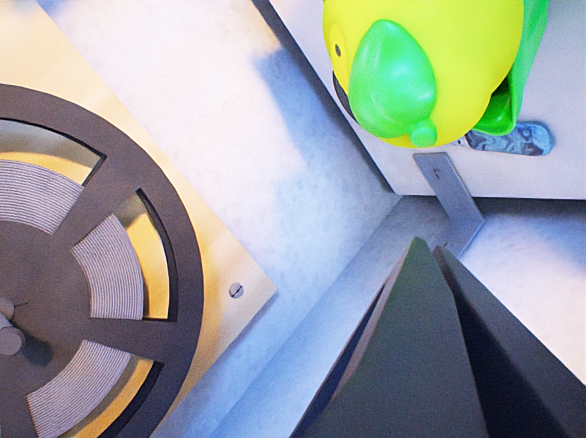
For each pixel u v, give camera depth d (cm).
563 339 25.0
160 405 26.6
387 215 40.7
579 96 23.6
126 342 25.6
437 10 13.8
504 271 30.0
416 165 34.2
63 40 27.1
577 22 21.4
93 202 24.5
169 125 31.7
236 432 32.8
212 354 32.3
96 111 28.1
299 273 36.9
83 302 24.5
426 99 13.5
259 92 34.6
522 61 18.7
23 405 23.4
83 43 29.0
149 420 26.3
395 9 14.0
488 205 34.9
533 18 19.9
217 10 32.9
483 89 14.1
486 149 28.1
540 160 27.5
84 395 24.8
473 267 31.6
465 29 13.8
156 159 29.9
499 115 20.2
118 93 30.1
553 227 30.3
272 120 35.2
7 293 22.8
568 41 22.1
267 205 35.3
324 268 38.0
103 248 24.9
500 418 5.2
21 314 23.2
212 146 33.1
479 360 5.7
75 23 28.7
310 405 6.5
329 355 33.1
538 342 5.9
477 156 30.2
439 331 5.2
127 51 30.2
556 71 23.4
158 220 27.1
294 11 31.3
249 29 34.0
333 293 37.4
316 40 31.8
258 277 33.6
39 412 23.9
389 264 36.3
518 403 5.0
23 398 23.4
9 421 23.1
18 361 23.2
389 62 13.5
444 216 36.7
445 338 5.1
